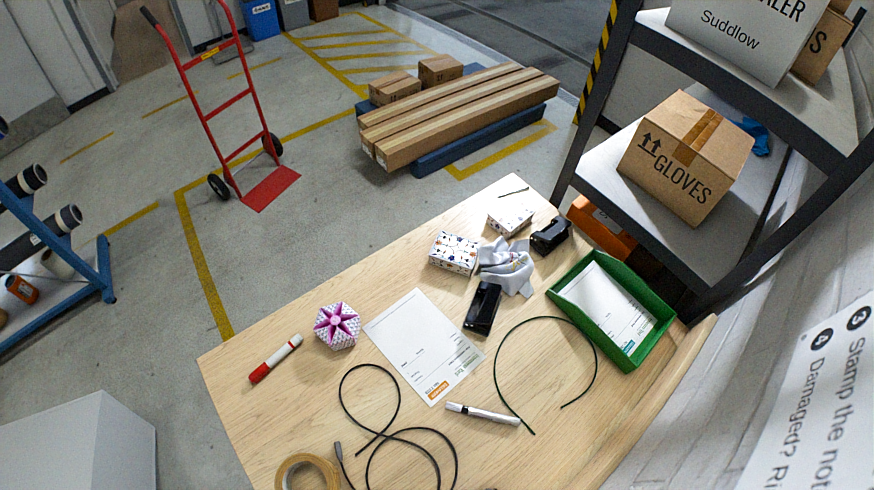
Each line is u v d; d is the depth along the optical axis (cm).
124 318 153.7
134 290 164.1
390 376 64.8
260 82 292.5
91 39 253.6
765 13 39.1
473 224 87.5
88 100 283.7
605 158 90.2
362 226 196.7
